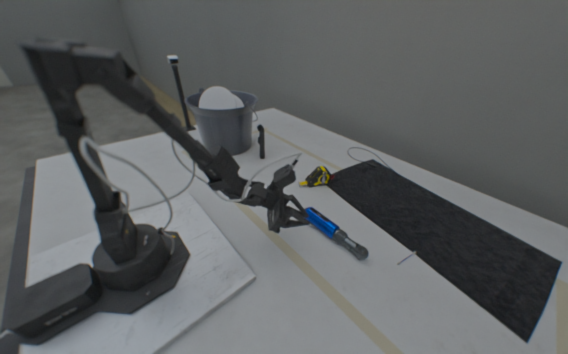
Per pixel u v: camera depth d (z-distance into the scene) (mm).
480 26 738
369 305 459
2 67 4200
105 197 350
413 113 996
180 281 467
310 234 612
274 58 1576
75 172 808
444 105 895
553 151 713
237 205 697
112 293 432
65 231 583
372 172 893
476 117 831
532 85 697
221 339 397
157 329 392
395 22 922
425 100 941
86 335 380
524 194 805
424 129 985
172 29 2892
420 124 990
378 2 944
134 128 2900
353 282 499
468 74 804
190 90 3214
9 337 388
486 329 430
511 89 735
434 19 822
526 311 459
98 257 417
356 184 817
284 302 456
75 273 417
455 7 767
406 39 914
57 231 582
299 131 1231
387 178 860
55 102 260
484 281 511
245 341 396
